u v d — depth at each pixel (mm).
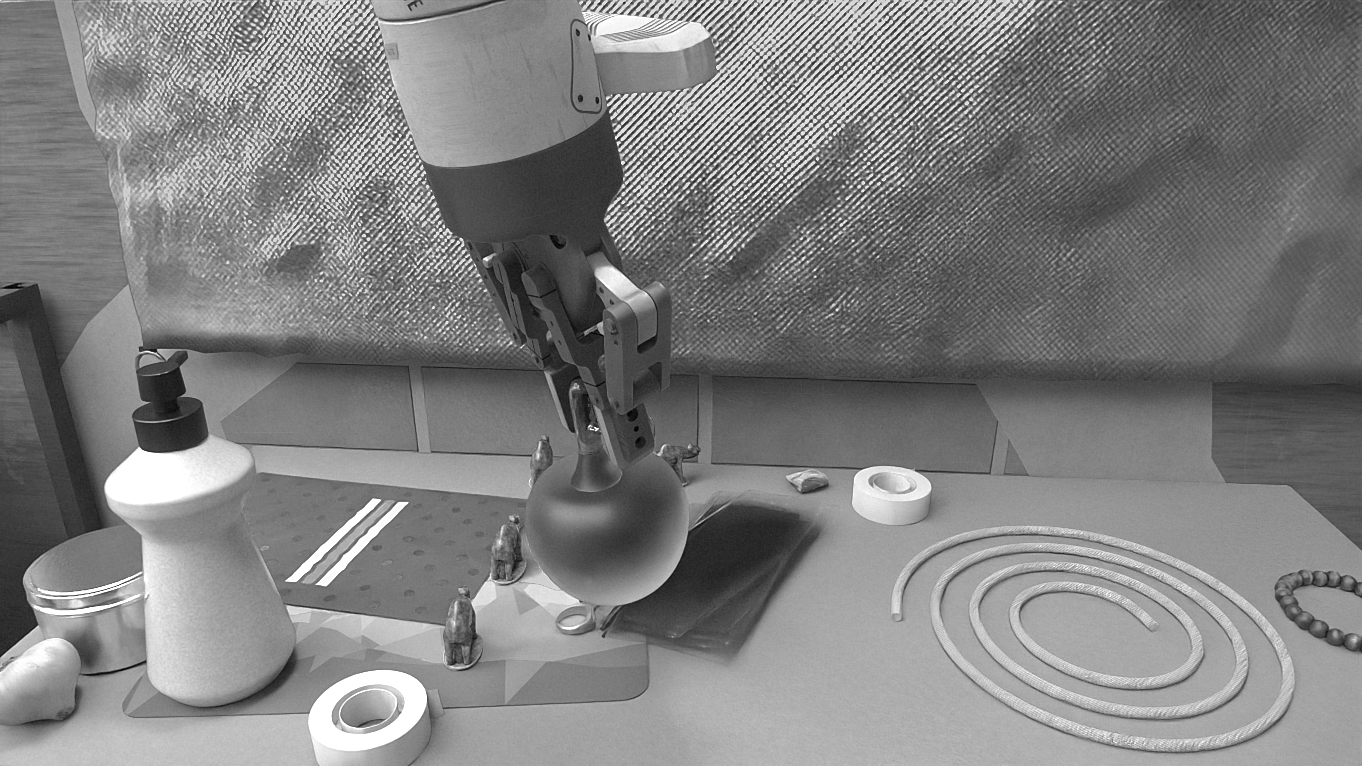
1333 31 541
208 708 451
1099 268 597
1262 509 647
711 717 451
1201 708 447
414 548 594
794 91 566
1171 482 688
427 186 599
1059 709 455
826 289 613
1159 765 418
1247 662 479
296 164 613
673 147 575
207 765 416
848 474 701
